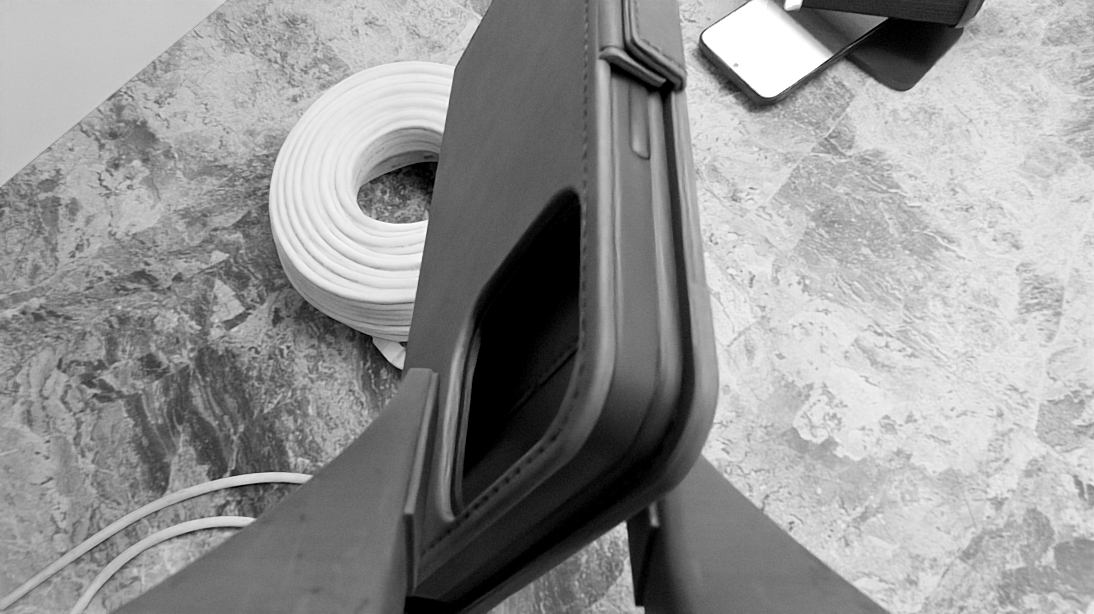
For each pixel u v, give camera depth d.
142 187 0.564
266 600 0.087
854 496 0.455
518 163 0.146
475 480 0.149
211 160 0.569
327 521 0.099
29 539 0.477
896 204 0.521
